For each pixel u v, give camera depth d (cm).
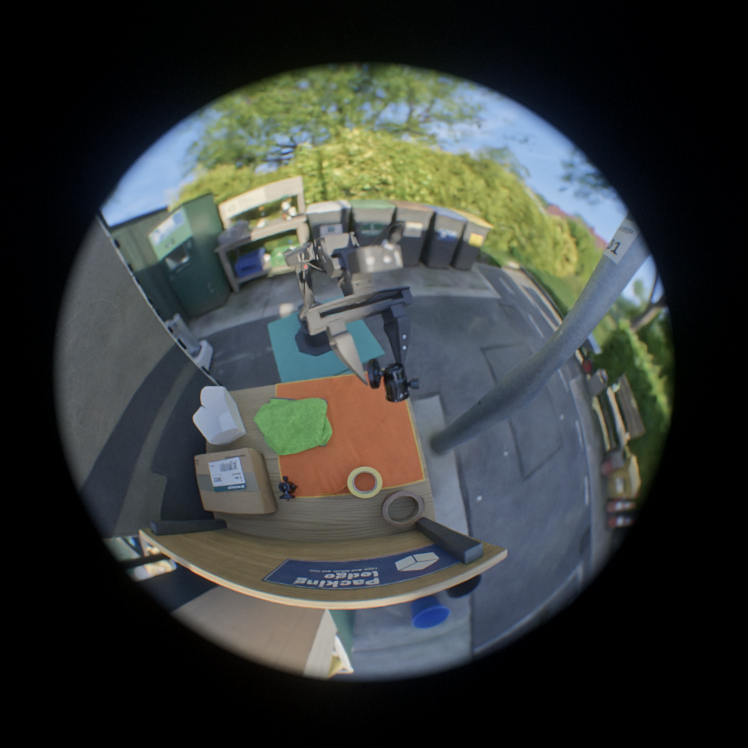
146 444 20.9
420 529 34.3
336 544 34.1
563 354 30.4
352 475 43.4
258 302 216.5
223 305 220.6
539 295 255.5
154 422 26.6
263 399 57.2
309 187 184.8
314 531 38.0
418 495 39.6
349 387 59.3
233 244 165.1
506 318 205.3
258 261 210.2
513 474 114.4
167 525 12.4
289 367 80.8
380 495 44.0
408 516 40.2
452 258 251.0
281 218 179.9
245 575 11.3
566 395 146.6
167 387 35.5
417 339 182.8
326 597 10.1
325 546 32.5
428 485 44.7
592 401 135.1
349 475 43.4
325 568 19.7
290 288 226.3
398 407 56.1
